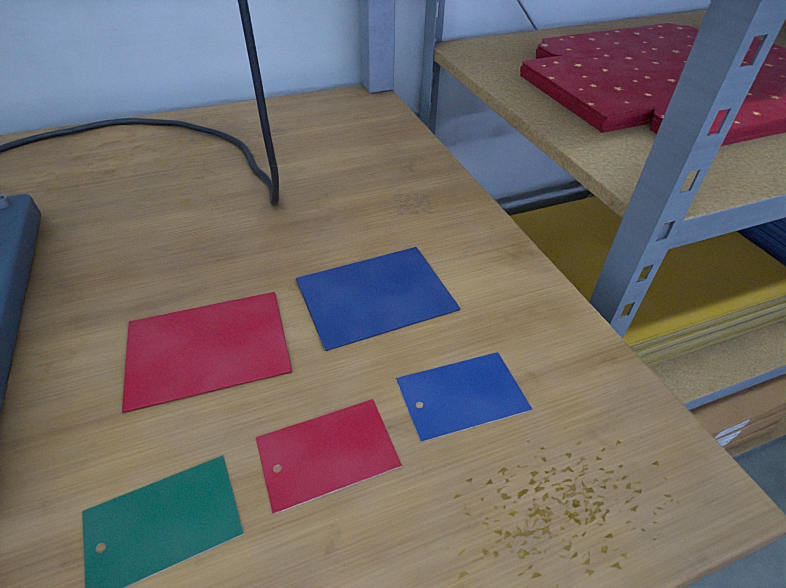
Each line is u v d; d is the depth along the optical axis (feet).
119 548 0.949
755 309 2.719
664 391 1.218
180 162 1.972
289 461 1.077
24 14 1.973
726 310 2.609
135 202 1.773
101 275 1.498
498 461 1.084
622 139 1.796
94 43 2.116
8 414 1.156
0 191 1.815
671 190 1.329
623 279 1.580
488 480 1.053
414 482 1.048
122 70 2.217
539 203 3.735
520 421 1.155
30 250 1.529
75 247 1.591
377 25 2.253
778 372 2.765
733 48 1.089
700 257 2.915
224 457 1.085
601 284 1.684
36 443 1.104
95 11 2.046
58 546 0.952
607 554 0.951
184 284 1.473
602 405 1.188
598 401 1.195
